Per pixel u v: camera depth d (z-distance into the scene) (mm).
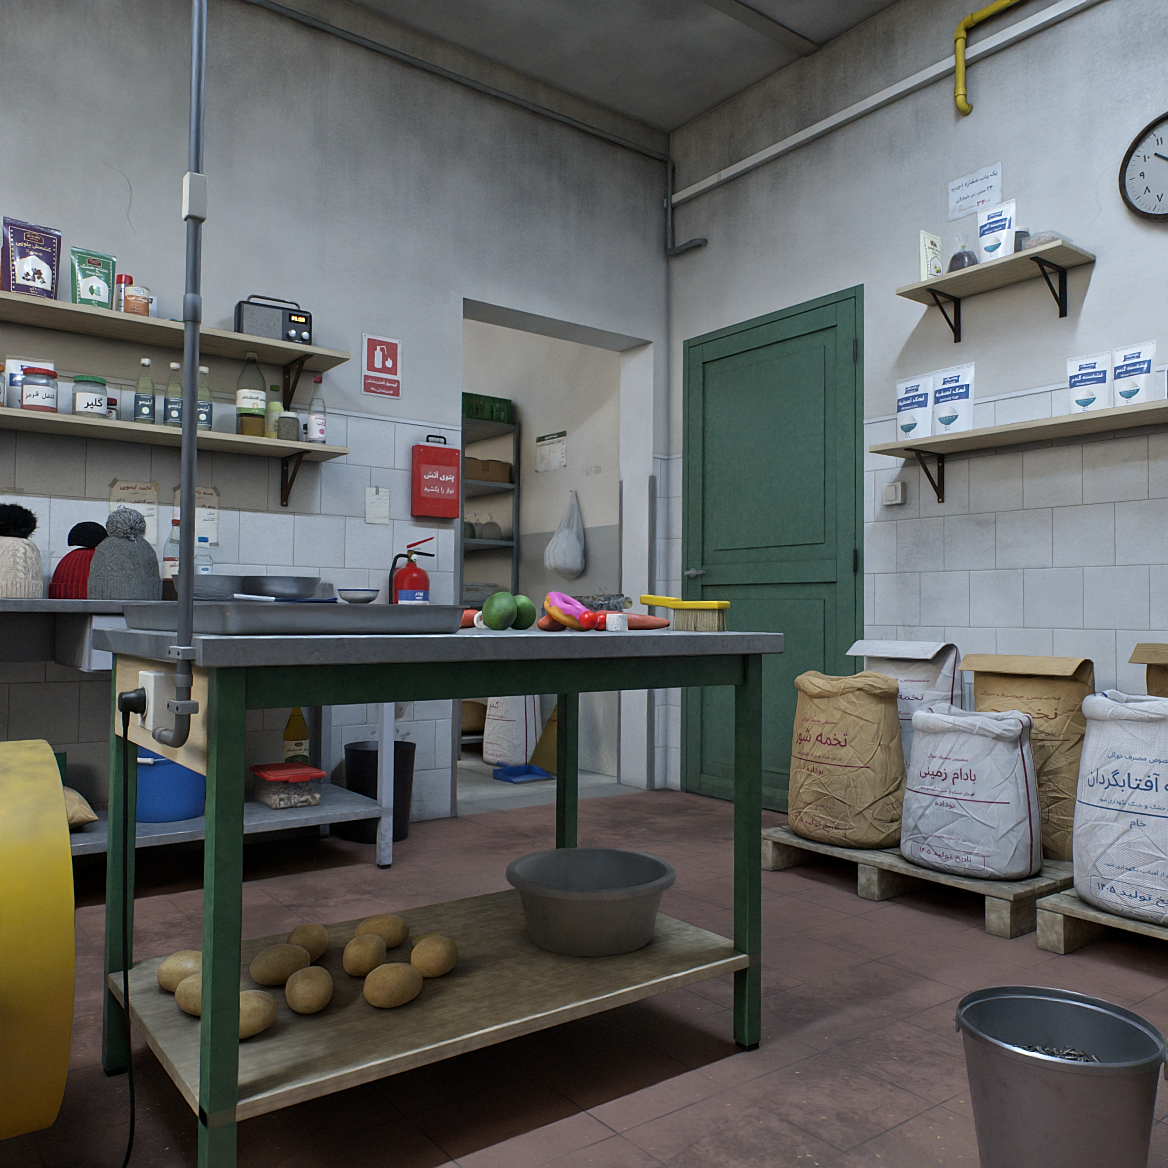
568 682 1636
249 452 3467
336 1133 1560
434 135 4009
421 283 3958
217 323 3465
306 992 1548
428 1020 1552
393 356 3873
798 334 4114
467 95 4108
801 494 4087
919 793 2796
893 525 3713
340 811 3098
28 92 3122
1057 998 1509
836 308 3959
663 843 3560
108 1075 1739
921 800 2787
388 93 3887
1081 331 3163
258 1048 1447
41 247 2982
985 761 2677
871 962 2354
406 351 3911
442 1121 1600
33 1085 1217
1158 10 3002
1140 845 2310
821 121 3996
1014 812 2650
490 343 6113
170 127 3383
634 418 4807
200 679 1339
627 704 4788
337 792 3424
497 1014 1578
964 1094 1707
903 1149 1529
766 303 4264
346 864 3222
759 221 4311
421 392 3948
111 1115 1609
